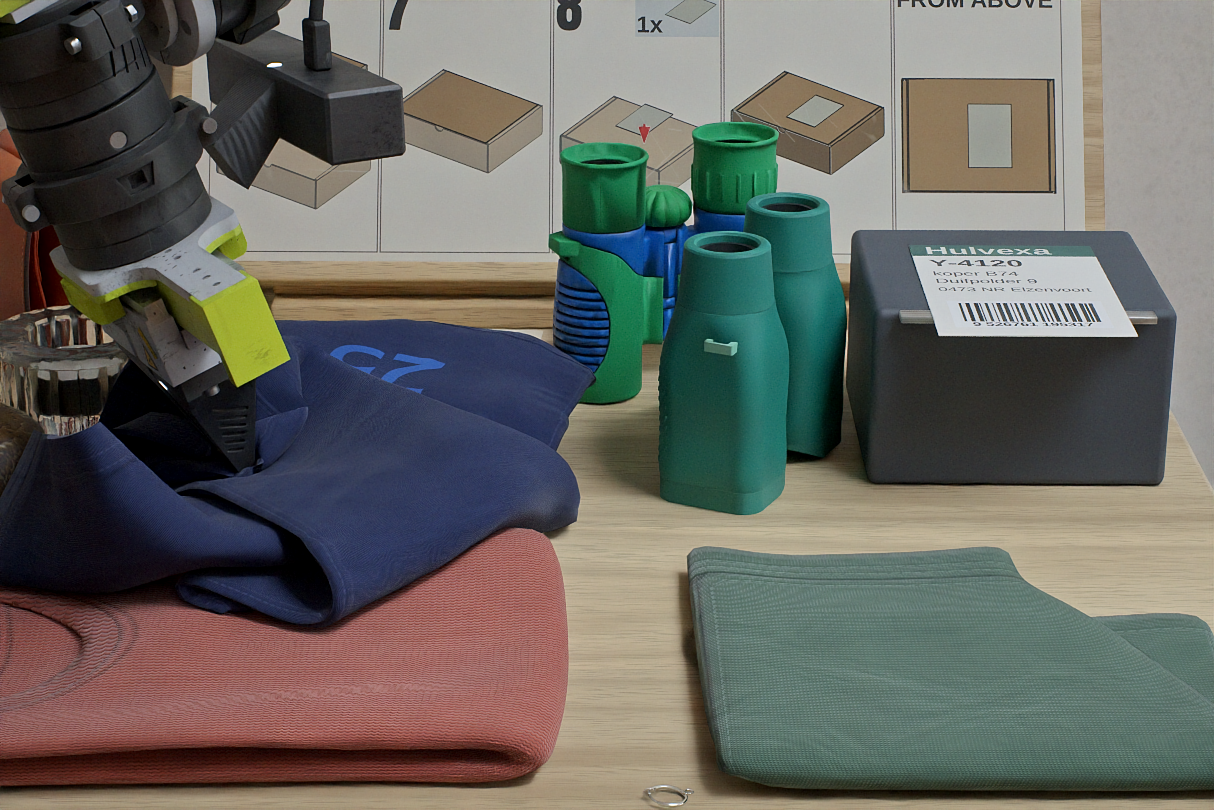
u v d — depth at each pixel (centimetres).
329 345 114.9
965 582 101.5
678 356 109.0
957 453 112.5
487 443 104.7
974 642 96.3
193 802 88.3
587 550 106.9
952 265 115.5
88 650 95.6
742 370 108.0
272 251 131.7
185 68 132.9
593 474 114.1
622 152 120.9
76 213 99.5
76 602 99.3
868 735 89.7
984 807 88.3
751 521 109.6
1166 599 103.0
